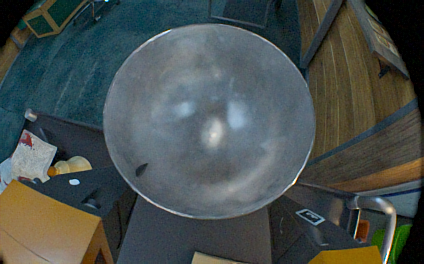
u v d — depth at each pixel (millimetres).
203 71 121
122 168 73
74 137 354
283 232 88
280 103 105
